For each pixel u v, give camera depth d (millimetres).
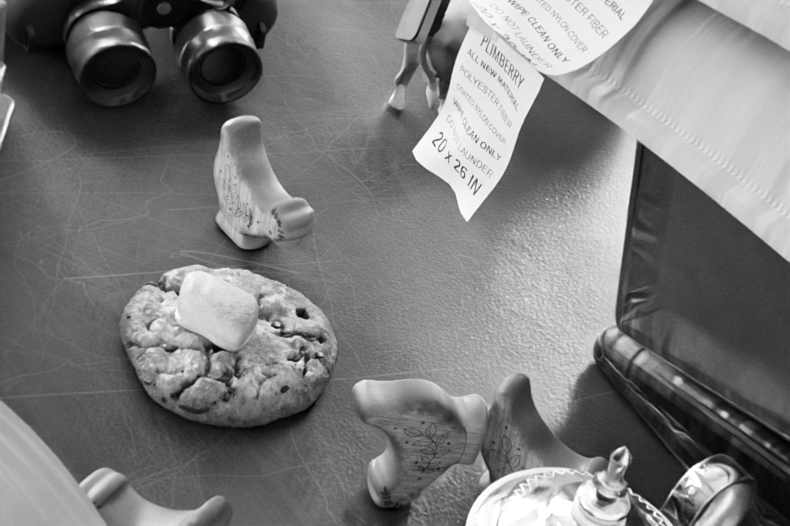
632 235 817
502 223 927
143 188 881
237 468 741
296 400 765
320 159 937
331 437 768
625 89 723
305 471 748
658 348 810
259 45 994
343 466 756
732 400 773
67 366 768
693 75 695
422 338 836
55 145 894
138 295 790
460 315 857
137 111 936
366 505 740
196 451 744
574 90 737
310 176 923
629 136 1026
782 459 745
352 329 831
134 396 762
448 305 861
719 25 696
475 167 794
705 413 779
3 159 875
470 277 883
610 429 814
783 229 655
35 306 795
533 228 930
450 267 886
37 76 942
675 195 785
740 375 764
